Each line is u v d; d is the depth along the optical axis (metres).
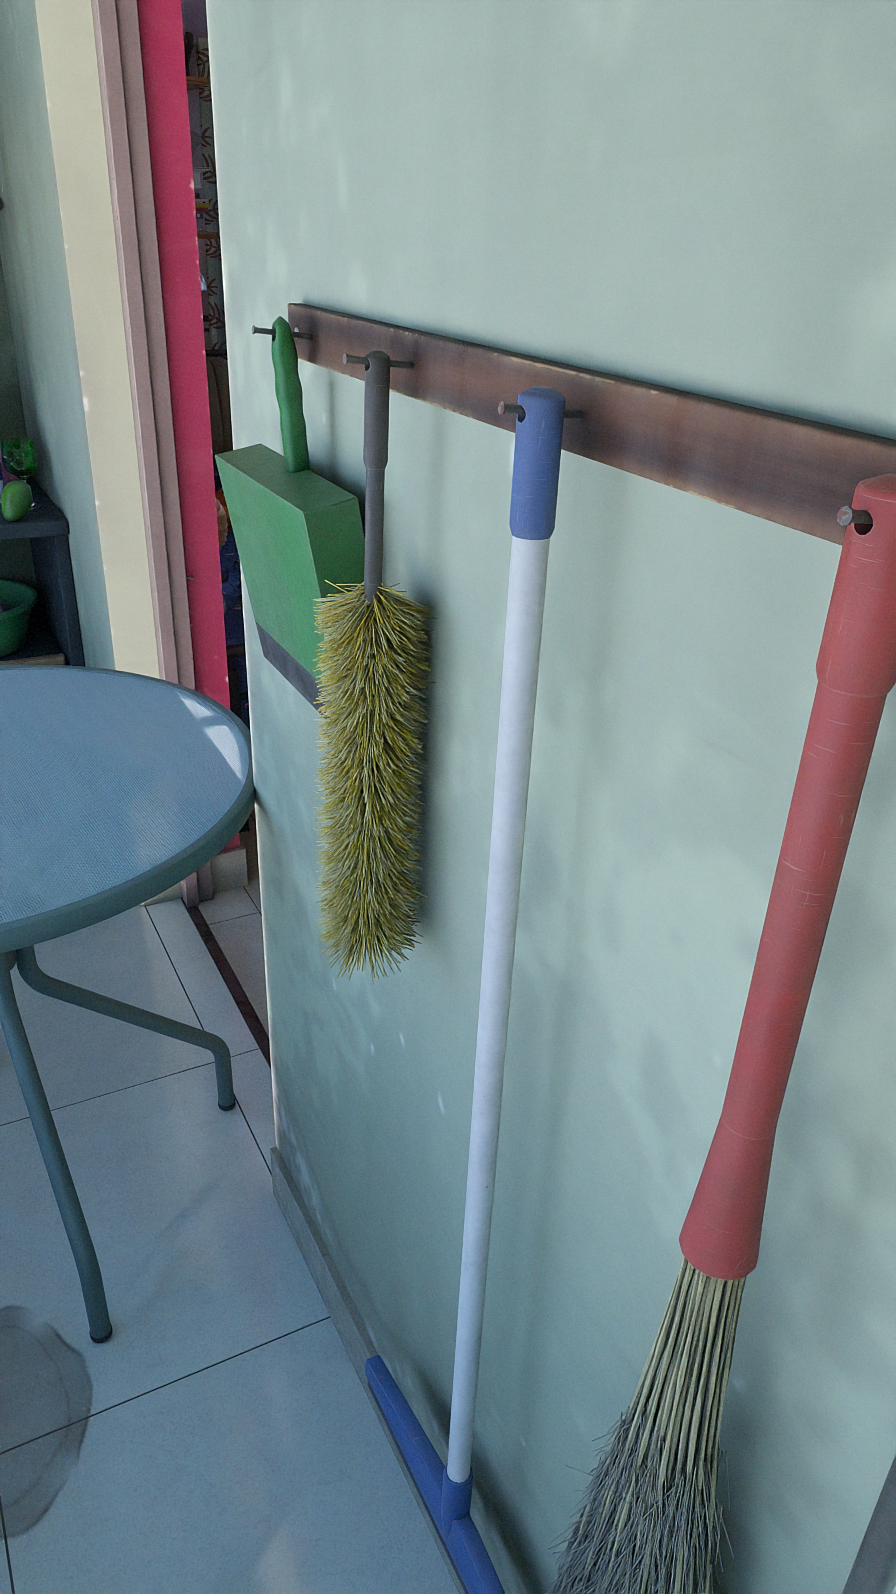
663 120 0.530
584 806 0.717
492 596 0.773
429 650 0.883
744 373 0.515
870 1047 0.526
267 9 0.925
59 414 2.263
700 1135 0.670
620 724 0.662
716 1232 0.555
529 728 0.679
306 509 0.879
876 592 0.403
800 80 0.454
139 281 1.912
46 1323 1.578
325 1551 1.322
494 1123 0.830
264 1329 1.581
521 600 0.638
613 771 0.678
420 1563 1.313
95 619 2.358
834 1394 0.602
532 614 0.642
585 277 0.608
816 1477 0.632
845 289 0.454
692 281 0.534
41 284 2.157
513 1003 0.870
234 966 2.331
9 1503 1.359
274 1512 1.360
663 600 0.602
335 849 0.937
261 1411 1.473
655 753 0.636
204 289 4.334
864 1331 0.570
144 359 1.970
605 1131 0.776
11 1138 1.886
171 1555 1.313
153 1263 1.673
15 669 1.791
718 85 0.495
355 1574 1.301
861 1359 0.576
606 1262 0.813
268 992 1.602
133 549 2.156
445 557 0.826
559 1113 0.835
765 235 0.487
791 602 0.516
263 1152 1.876
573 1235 0.854
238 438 1.223
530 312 0.663
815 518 0.473
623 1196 0.771
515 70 0.629
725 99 0.493
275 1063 1.650
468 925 0.919
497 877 0.728
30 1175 1.816
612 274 0.587
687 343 0.545
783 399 0.496
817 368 0.475
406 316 0.807
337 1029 1.322
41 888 1.224
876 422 0.453
